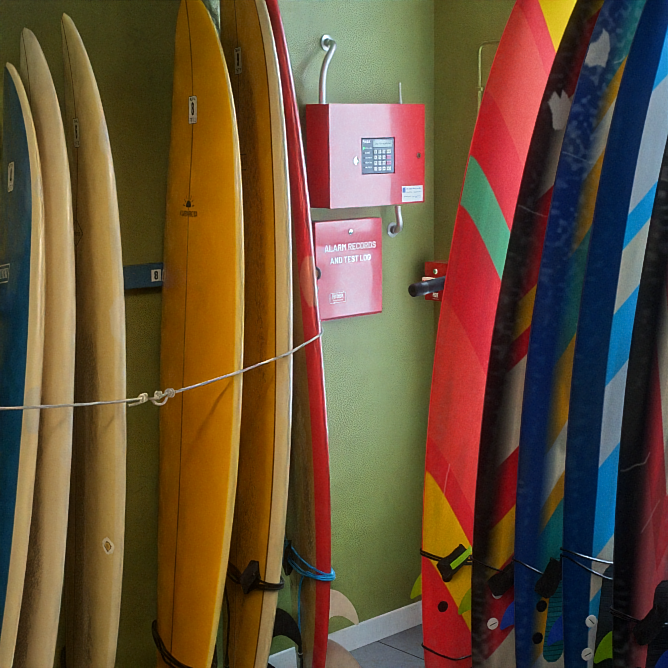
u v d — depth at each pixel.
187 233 3.497
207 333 3.388
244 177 3.561
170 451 3.627
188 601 3.498
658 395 3.313
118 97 3.666
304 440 3.659
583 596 3.515
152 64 3.732
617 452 3.502
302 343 3.584
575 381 3.428
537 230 3.578
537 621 3.647
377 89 4.350
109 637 3.188
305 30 4.109
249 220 3.541
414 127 4.331
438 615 3.897
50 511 3.018
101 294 3.116
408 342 4.580
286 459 3.461
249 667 3.653
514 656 3.824
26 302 3.003
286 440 3.451
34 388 2.954
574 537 3.485
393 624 4.658
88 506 3.245
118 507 3.120
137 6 3.678
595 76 3.441
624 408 3.317
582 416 3.435
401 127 4.290
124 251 3.732
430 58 4.507
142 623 3.914
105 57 3.624
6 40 3.416
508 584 3.726
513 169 3.750
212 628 3.418
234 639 3.755
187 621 3.504
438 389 3.783
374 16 4.306
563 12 3.725
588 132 3.460
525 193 3.556
